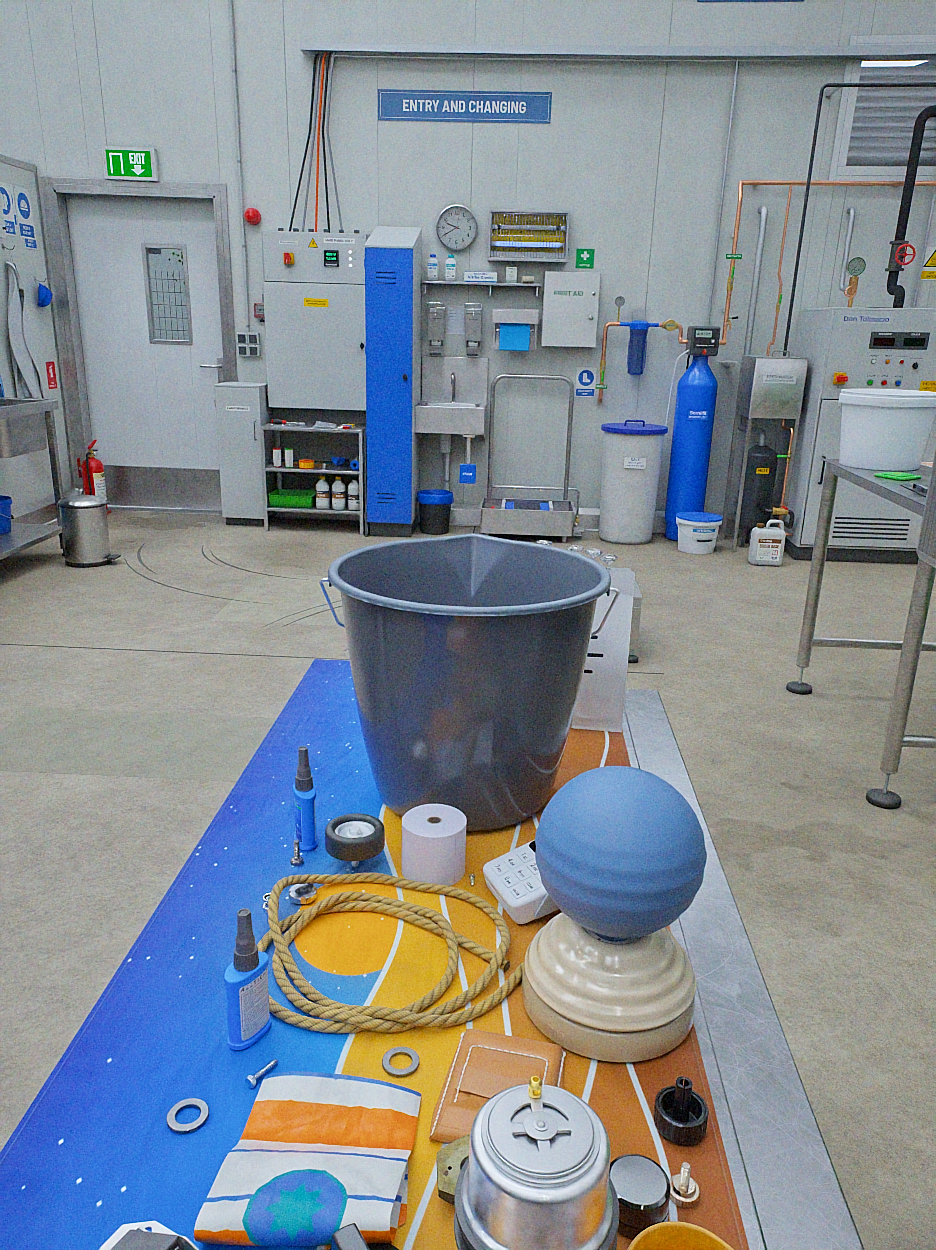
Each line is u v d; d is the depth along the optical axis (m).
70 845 2.577
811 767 3.156
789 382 5.823
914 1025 2.004
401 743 0.976
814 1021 2.003
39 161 6.223
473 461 6.664
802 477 5.918
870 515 5.856
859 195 6.002
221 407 6.271
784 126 5.906
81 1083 0.683
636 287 6.242
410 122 6.017
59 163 6.219
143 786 2.905
